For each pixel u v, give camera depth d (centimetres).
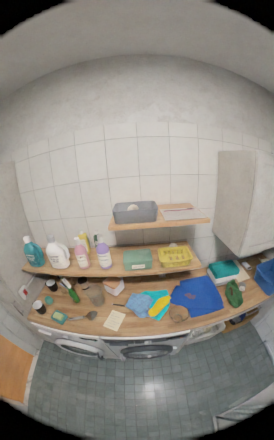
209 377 60.7
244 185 60.1
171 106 68.0
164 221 65.6
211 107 67.2
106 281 96.7
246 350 74.5
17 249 76.4
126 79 59.2
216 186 88.4
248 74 44.6
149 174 84.2
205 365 76.9
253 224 59.4
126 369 84.8
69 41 23.9
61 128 69.5
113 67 54.1
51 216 91.4
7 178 67.8
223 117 69.6
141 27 22.0
